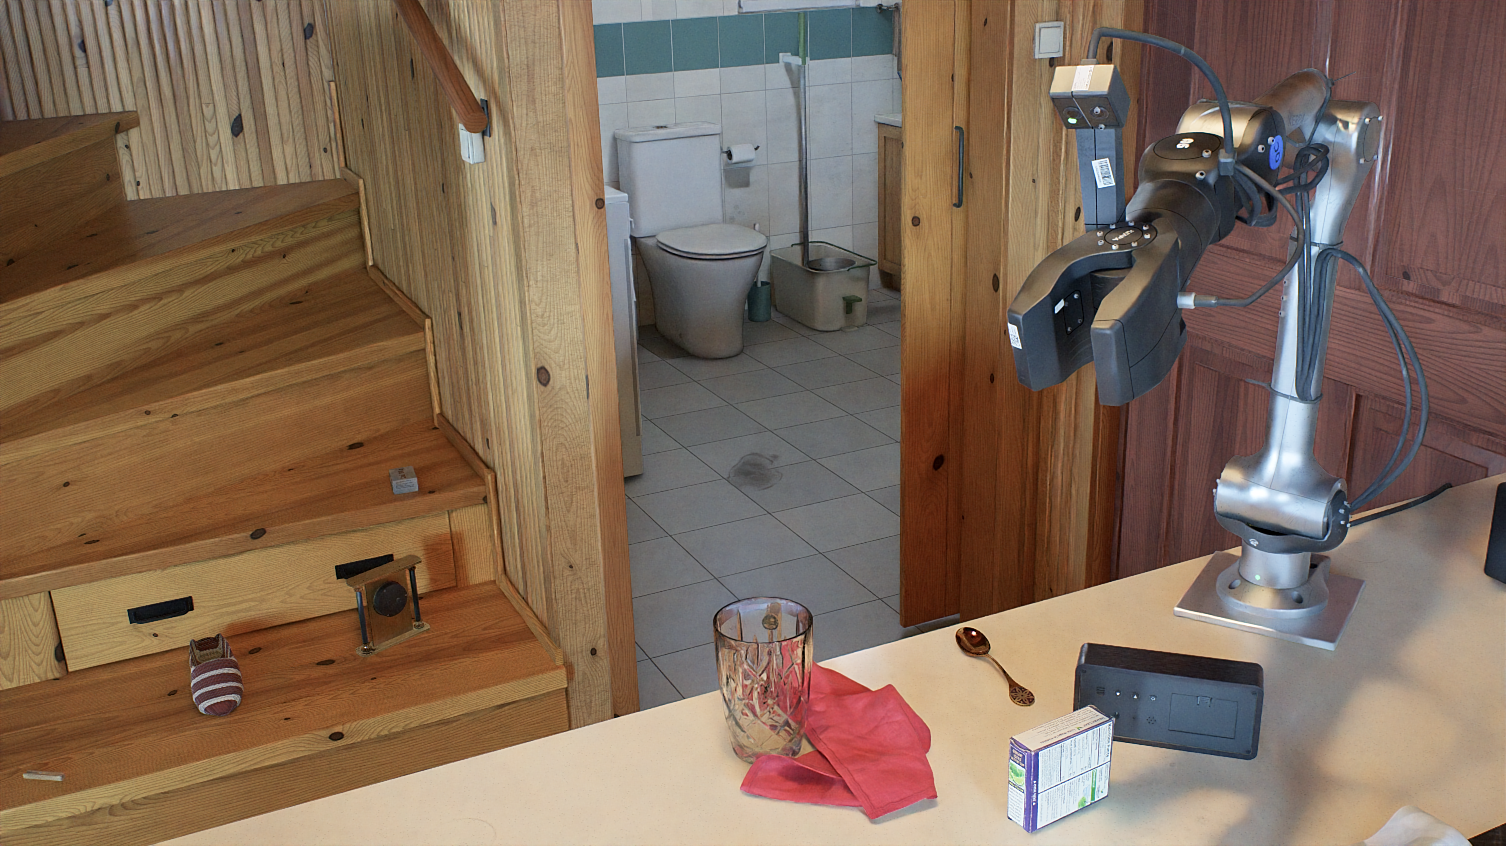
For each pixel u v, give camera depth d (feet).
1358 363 7.622
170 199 12.128
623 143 17.720
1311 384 4.349
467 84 7.931
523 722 8.866
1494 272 6.787
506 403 9.021
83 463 9.035
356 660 9.003
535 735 8.933
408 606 9.266
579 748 3.965
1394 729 3.919
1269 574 4.522
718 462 14.142
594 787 3.784
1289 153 4.187
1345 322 7.653
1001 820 3.590
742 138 18.804
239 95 12.328
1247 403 8.446
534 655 8.993
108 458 9.157
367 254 12.307
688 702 4.180
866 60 19.266
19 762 7.997
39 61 11.570
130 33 11.802
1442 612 4.549
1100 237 3.156
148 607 9.025
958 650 4.421
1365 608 4.592
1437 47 6.848
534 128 7.806
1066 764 3.529
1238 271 8.307
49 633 8.808
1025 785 3.497
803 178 18.785
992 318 9.669
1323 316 4.290
